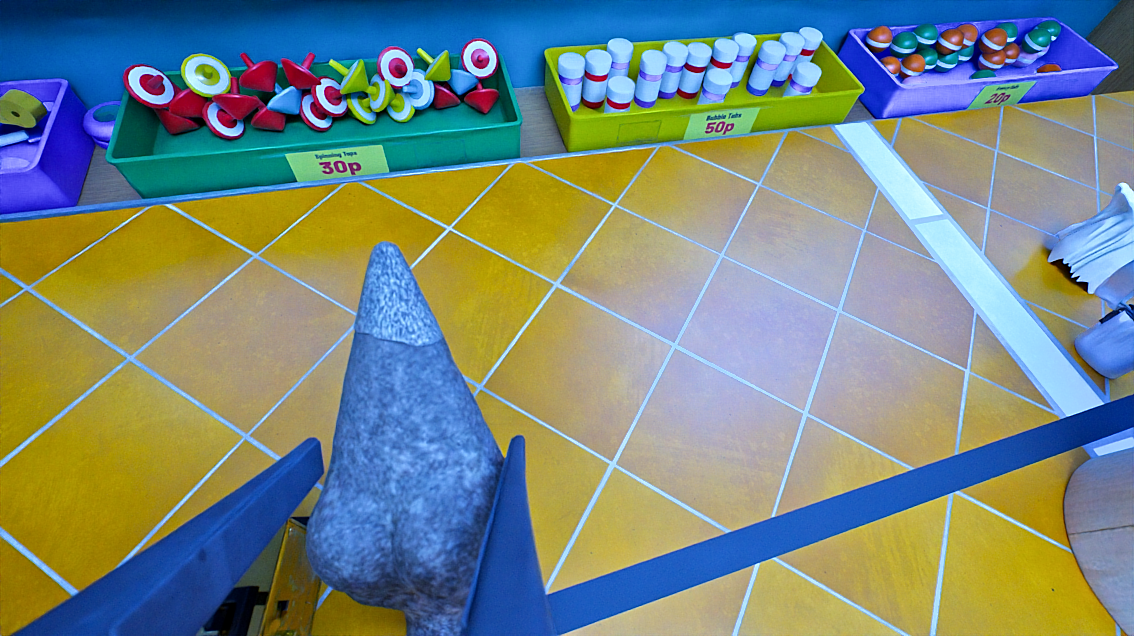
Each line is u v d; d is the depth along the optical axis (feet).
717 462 1.053
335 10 1.662
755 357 1.196
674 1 1.940
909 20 2.306
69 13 1.486
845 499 1.037
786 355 1.207
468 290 1.219
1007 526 1.039
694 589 0.923
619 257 1.317
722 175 1.522
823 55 2.151
